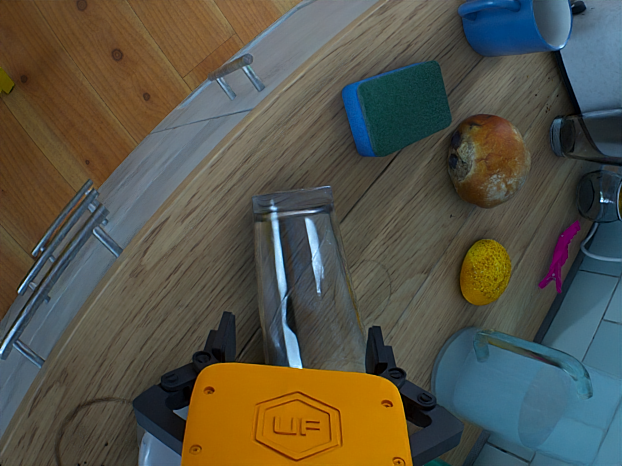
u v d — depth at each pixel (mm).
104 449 226
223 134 395
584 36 576
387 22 406
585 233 742
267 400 174
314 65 354
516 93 567
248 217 323
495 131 466
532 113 598
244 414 162
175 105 960
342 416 180
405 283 454
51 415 196
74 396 213
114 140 846
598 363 591
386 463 163
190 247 287
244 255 322
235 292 317
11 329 225
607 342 608
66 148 751
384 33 405
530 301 633
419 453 197
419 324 473
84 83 767
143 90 889
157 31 892
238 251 318
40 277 533
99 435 224
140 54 868
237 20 1056
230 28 1045
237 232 316
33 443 181
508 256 534
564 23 482
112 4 786
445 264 496
